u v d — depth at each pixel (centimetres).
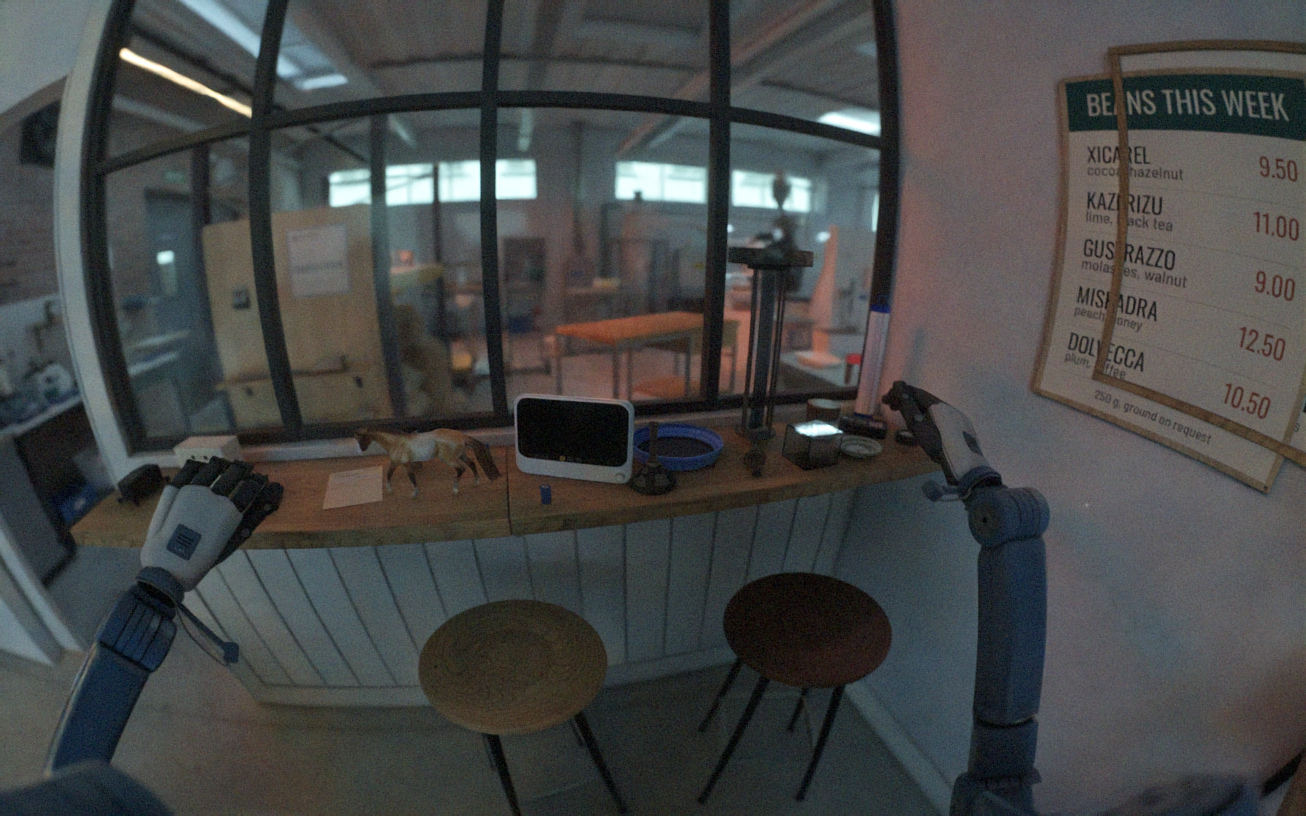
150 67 190.2
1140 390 51.2
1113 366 56.1
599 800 95.9
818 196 836.8
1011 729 36.7
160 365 249.5
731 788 99.3
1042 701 64.2
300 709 110.4
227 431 84.5
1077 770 49.4
